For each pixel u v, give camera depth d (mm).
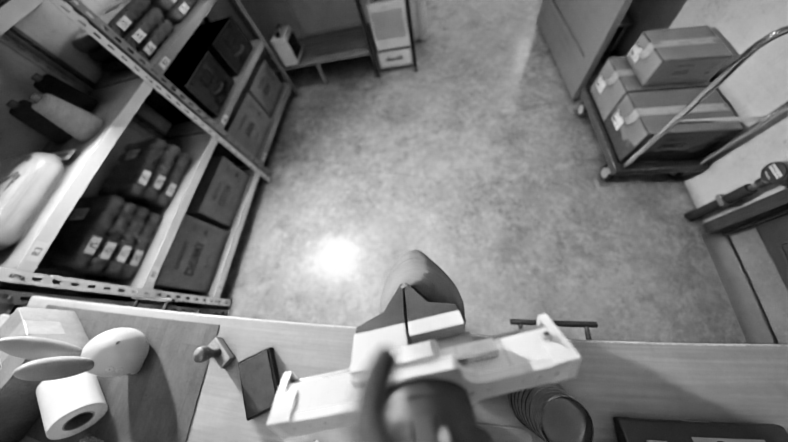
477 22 2186
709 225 1114
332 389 146
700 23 1097
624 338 1031
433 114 1807
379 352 55
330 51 2065
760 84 883
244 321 469
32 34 956
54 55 1023
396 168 1666
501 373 129
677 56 983
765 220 932
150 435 412
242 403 407
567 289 1158
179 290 1417
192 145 1393
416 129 1778
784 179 773
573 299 1135
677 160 1141
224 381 429
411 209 1511
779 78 820
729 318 974
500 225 1357
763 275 952
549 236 1278
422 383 119
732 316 974
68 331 505
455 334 156
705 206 1072
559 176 1406
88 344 411
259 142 1812
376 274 1383
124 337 436
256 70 1835
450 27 2233
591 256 1196
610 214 1260
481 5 2292
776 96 835
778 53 815
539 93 1694
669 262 1111
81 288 838
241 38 1644
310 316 1358
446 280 326
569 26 1574
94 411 424
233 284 1543
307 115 2099
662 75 1050
